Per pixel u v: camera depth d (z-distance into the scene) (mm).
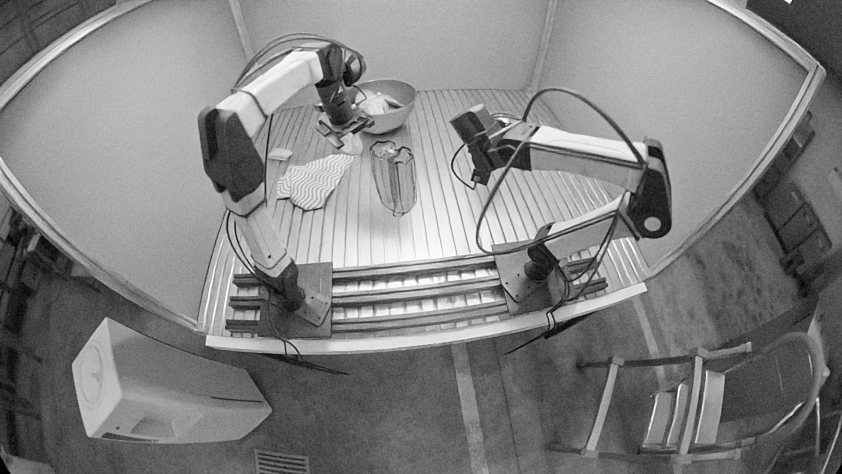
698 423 421
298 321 569
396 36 999
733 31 219
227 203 360
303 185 836
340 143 547
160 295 454
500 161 433
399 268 662
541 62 1122
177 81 514
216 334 561
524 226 776
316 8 832
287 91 361
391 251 725
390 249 728
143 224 425
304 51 391
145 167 432
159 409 505
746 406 468
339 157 946
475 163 493
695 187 470
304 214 801
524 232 757
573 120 1003
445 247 731
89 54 182
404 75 1163
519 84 1250
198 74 607
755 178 267
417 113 1117
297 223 780
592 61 784
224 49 727
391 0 861
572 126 1020
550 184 871
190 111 599
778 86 158
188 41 517
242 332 566
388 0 860
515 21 967
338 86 463
